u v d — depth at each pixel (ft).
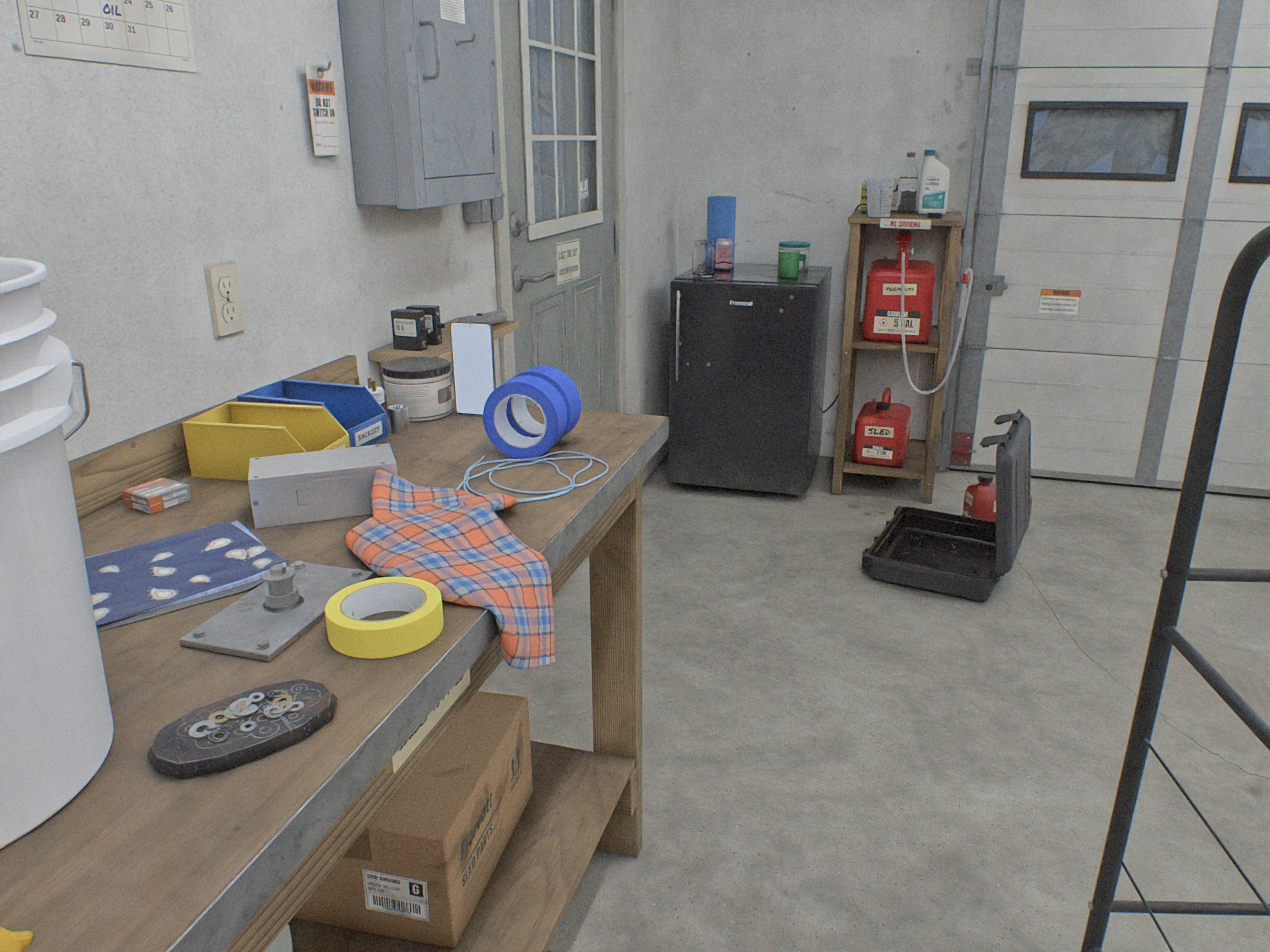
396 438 4.823
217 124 4.436
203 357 4.503
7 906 1.853
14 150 3.433
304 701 2.479
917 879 5.847
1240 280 3.607
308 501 3.743
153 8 3.982
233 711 2.418
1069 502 11.968
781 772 6.860
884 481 12.709
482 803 4.621
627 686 5.610
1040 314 12.098
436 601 2.907
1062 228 11.694
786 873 5.904
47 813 2.084
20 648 1.963
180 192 4.255
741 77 12.332
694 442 11.993
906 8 11.526
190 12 4.196
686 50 12.412
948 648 8.531
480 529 3.473
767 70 12.214
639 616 5.492
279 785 2.224
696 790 6.671
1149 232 11.432
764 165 12.618
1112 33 10.857
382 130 5.402
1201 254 11.346
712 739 7.243
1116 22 10.809
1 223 3.414
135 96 3.949
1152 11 10.672
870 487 12.490
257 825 2.091
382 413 4.792
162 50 4.056
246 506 3.927
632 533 5.260
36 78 3.488
